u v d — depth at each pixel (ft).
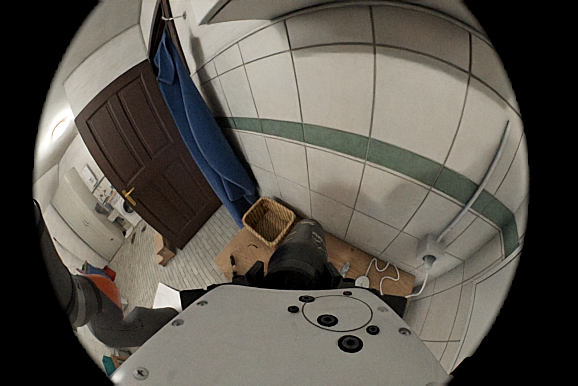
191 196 5.205
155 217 4.051
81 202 2.992
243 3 0.297
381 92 0.540
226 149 1.765
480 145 0.218
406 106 0.486
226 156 1.784
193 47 1.145
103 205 5.023
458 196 0.435
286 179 1.691
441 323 0.346
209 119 1.485
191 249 5.225
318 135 1.005
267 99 1.084
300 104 0.935
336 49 0.536
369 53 0.449
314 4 0.392
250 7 0.349
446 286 0.567
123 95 2.073
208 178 2.027
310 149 1.146
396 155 0.680
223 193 2.215
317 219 1.794
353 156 0.915
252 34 0.719
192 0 0.239
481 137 0.198
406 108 0.492
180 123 1.441
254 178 2.309
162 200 4.196
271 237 1.929
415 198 0.713
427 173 0.571
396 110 0.538
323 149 1.057
